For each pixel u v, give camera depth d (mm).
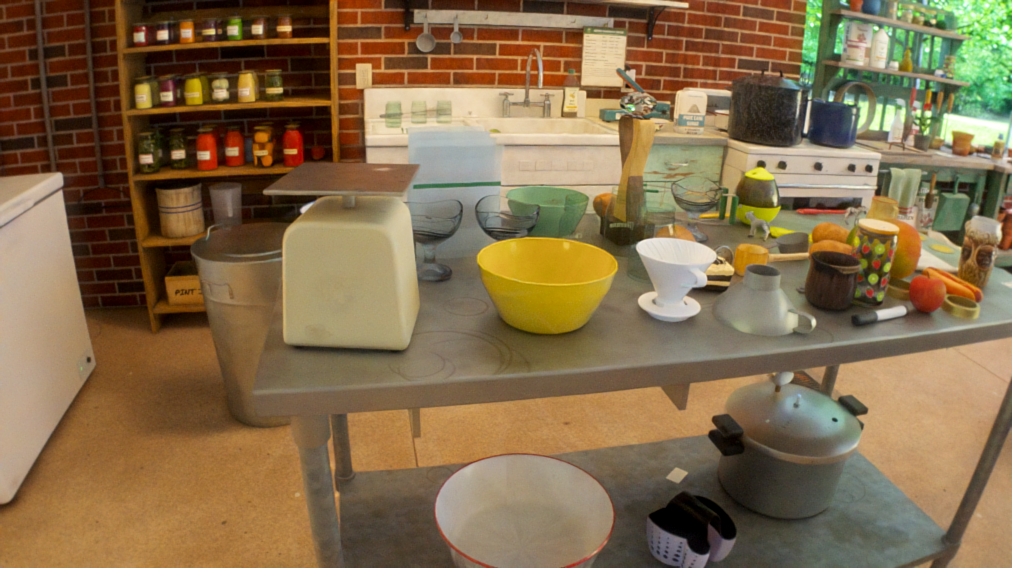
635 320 959
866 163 2777
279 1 2698
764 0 3169
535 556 1339
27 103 2563
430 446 2130
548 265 1020
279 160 2829
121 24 2302
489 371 802
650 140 1230
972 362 2753
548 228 1274
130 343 2677
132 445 1995
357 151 3025
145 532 1624
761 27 3221
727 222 1494
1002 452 2055
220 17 2640
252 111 2847
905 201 3107
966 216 3425
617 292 1060
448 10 2861
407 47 2902
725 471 1545
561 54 3064
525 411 2355
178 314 2990
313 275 792
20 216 1799
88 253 2889
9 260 1721
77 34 2519
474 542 1373
